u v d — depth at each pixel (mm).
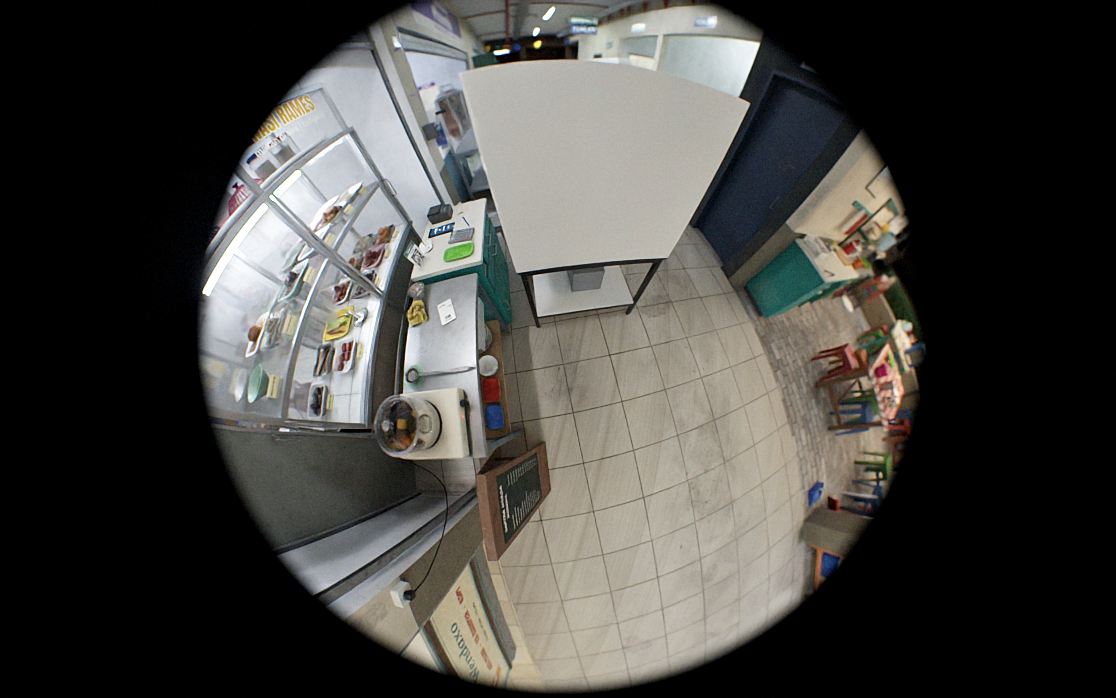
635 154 507
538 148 468
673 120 391
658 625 638
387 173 1102
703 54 1154
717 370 1549
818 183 679
